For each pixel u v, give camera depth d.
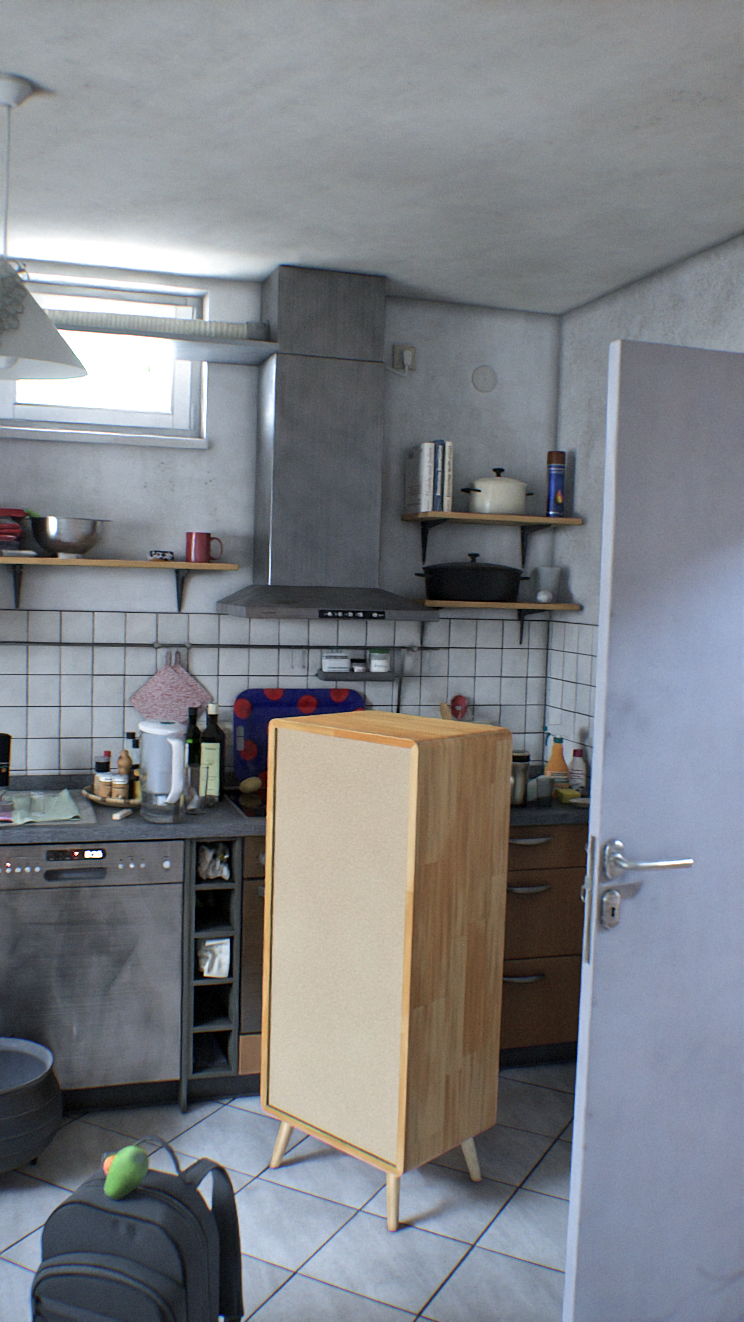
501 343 4.035
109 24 1.981
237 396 3.773
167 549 3.742
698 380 2.025
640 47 2.008
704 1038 2.131
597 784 2.040
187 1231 2.002
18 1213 2.733
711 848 2.104
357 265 3.518
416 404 3.958
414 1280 2.523
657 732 2.051
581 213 2.947
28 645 3.595
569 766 3.857
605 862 2.032
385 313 3.901
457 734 2.742
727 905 2.124
